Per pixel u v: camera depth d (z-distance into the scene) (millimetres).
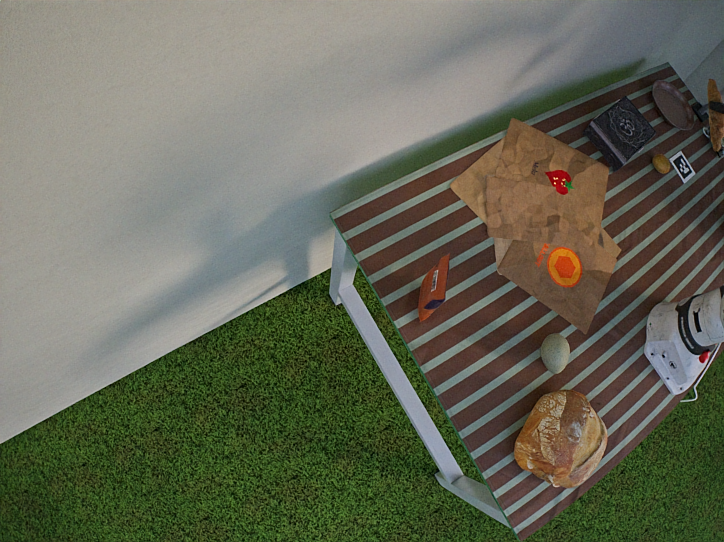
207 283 1150
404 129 935
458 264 935
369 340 1376
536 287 932
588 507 1492
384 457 1515
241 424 1513
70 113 424
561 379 888
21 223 523
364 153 947
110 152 526
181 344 1534
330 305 1637
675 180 1043
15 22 275
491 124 1156
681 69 1616
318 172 920
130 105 475
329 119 754
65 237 621
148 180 631
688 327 788
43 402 1252
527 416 865
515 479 831
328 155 874
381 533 1443
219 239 956
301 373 1571
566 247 959
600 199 1000
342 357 1594
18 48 303
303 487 1471
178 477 1445
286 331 1604
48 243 604
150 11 370
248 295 1436
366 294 1655
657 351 902
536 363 894
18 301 680
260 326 1602
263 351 1581
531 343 903
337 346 1603
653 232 993
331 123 770
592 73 1149
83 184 546
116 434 1463
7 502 1328
